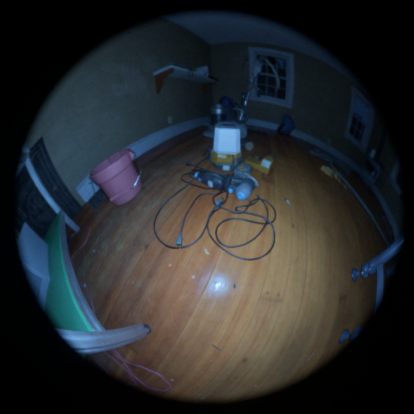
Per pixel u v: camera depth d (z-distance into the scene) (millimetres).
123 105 594
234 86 1583
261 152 942
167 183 656
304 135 1707
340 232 343
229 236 417
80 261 291
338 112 685
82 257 310
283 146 1150
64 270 86
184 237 422
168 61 566
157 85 739
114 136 702
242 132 1137
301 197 535
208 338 179
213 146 696
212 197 557
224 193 572
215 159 665
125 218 491
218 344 161
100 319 137
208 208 512
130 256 361
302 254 329
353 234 301
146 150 1145
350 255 236
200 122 1968
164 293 281
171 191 604
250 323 204
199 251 384
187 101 1380
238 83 1488
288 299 232
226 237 415
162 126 1223
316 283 234
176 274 328
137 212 514
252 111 1940
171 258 366
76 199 515
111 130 638
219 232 431
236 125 529
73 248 329
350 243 277
